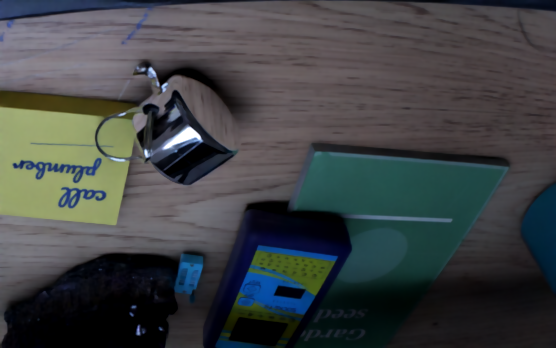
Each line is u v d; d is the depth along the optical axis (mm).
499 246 327
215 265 360
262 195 312
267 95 263
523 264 339
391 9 221
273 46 243
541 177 278
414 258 331
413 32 227
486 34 220
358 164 279
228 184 308
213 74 258
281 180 303
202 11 235
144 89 268
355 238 321
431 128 265
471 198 288
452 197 289
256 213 307
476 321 395
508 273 348
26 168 290
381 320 384
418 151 277
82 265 364
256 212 308
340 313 380
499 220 309
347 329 395
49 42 253
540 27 210
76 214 312
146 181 311
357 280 351
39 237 352
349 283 354
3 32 250
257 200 315
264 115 272
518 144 264
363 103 260
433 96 250
